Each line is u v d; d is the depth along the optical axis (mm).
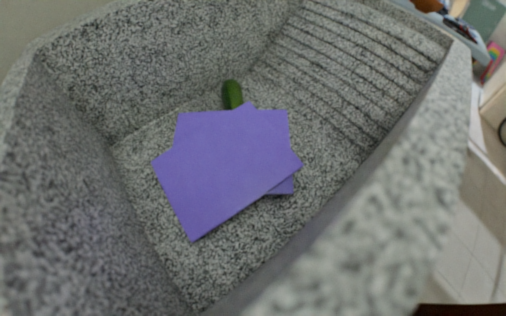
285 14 444
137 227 270
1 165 69
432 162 79
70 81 237
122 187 319
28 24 185
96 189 204
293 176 363
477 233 788
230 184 316
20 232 65
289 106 465
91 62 244
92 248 128
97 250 133
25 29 186
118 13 222
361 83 376
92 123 315
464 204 899
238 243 296
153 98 384
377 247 59
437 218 64
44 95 163
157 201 326
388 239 60
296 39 448
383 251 58
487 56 283
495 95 1285
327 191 348
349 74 389
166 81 377
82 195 162
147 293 163
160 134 407
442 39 290
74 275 89
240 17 375
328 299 50
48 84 185
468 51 238
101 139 348
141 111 384
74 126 228
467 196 930
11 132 88
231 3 336
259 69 503
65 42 194
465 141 91
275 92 485
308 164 378
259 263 280
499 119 1304
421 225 62
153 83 359
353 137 384
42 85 165
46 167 120
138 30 264
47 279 66
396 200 68
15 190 74
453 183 73
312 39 431
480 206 887
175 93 415
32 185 93
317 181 359
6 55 183
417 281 51
